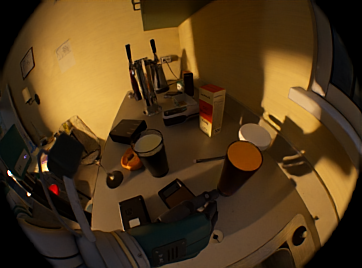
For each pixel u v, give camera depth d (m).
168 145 0.397
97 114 1.091
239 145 0.176
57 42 0.437
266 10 0.122
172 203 0.213
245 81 0.353
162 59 0.924
